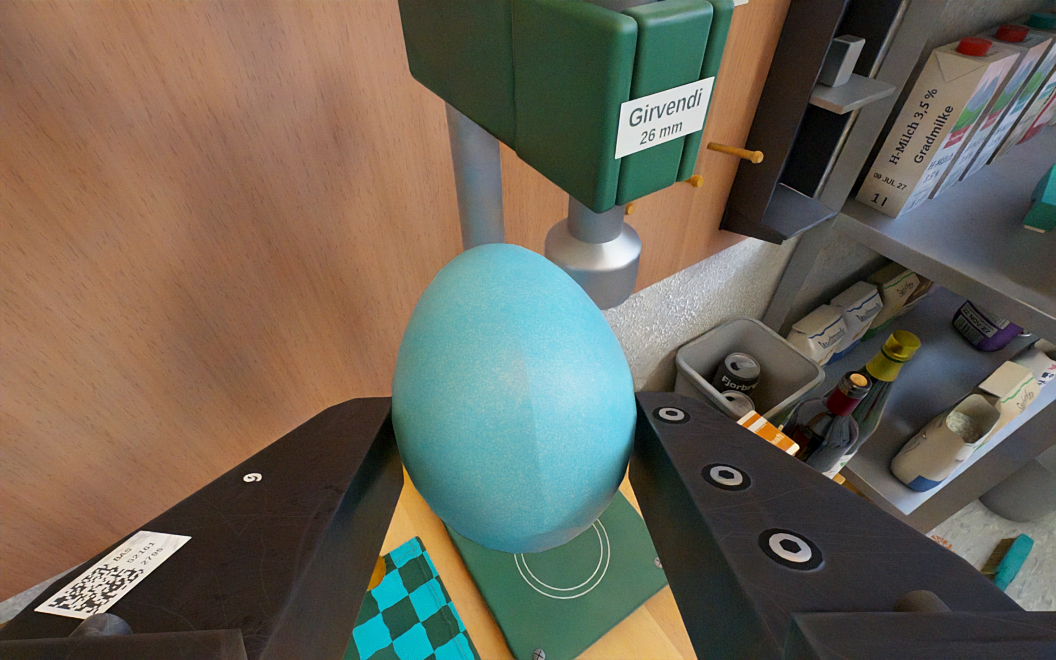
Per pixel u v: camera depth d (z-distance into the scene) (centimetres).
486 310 10.3
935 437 79.8
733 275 75.5
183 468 38.7
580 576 39.9
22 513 33.5
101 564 7.0
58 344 28.4
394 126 31.5
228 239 30.1
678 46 12.5
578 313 10.8
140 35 22.5
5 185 23.1
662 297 67.4
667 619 38.7
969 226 70.2
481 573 40.2
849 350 107.6
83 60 22.0
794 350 77.2
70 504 35.1
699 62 13.3
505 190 39.6
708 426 10.7
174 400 34.7
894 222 71.1
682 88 13.4
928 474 83.1
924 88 62.8
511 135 17.2
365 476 9.6
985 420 82.1
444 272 12.1
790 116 48.4
